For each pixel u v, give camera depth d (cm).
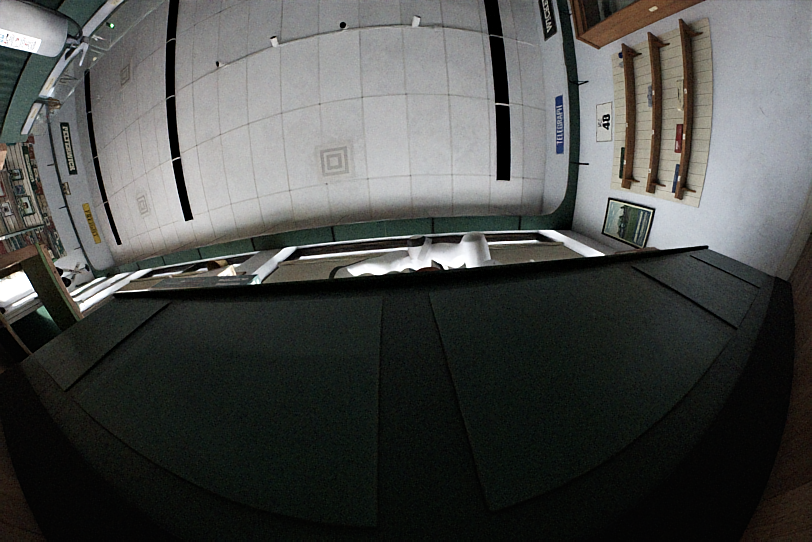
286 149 241.5
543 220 238.1
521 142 260.9
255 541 5.6
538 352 24.5
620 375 17.2
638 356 18.5
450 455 14.6
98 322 23.8
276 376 22.6
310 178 264.6
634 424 11.1
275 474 11.3
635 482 6.6
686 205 82.2
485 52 196.9
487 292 40.1
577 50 131.9
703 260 42.1
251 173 247.6
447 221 231.3
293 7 137.9
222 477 9.3
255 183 254.9
